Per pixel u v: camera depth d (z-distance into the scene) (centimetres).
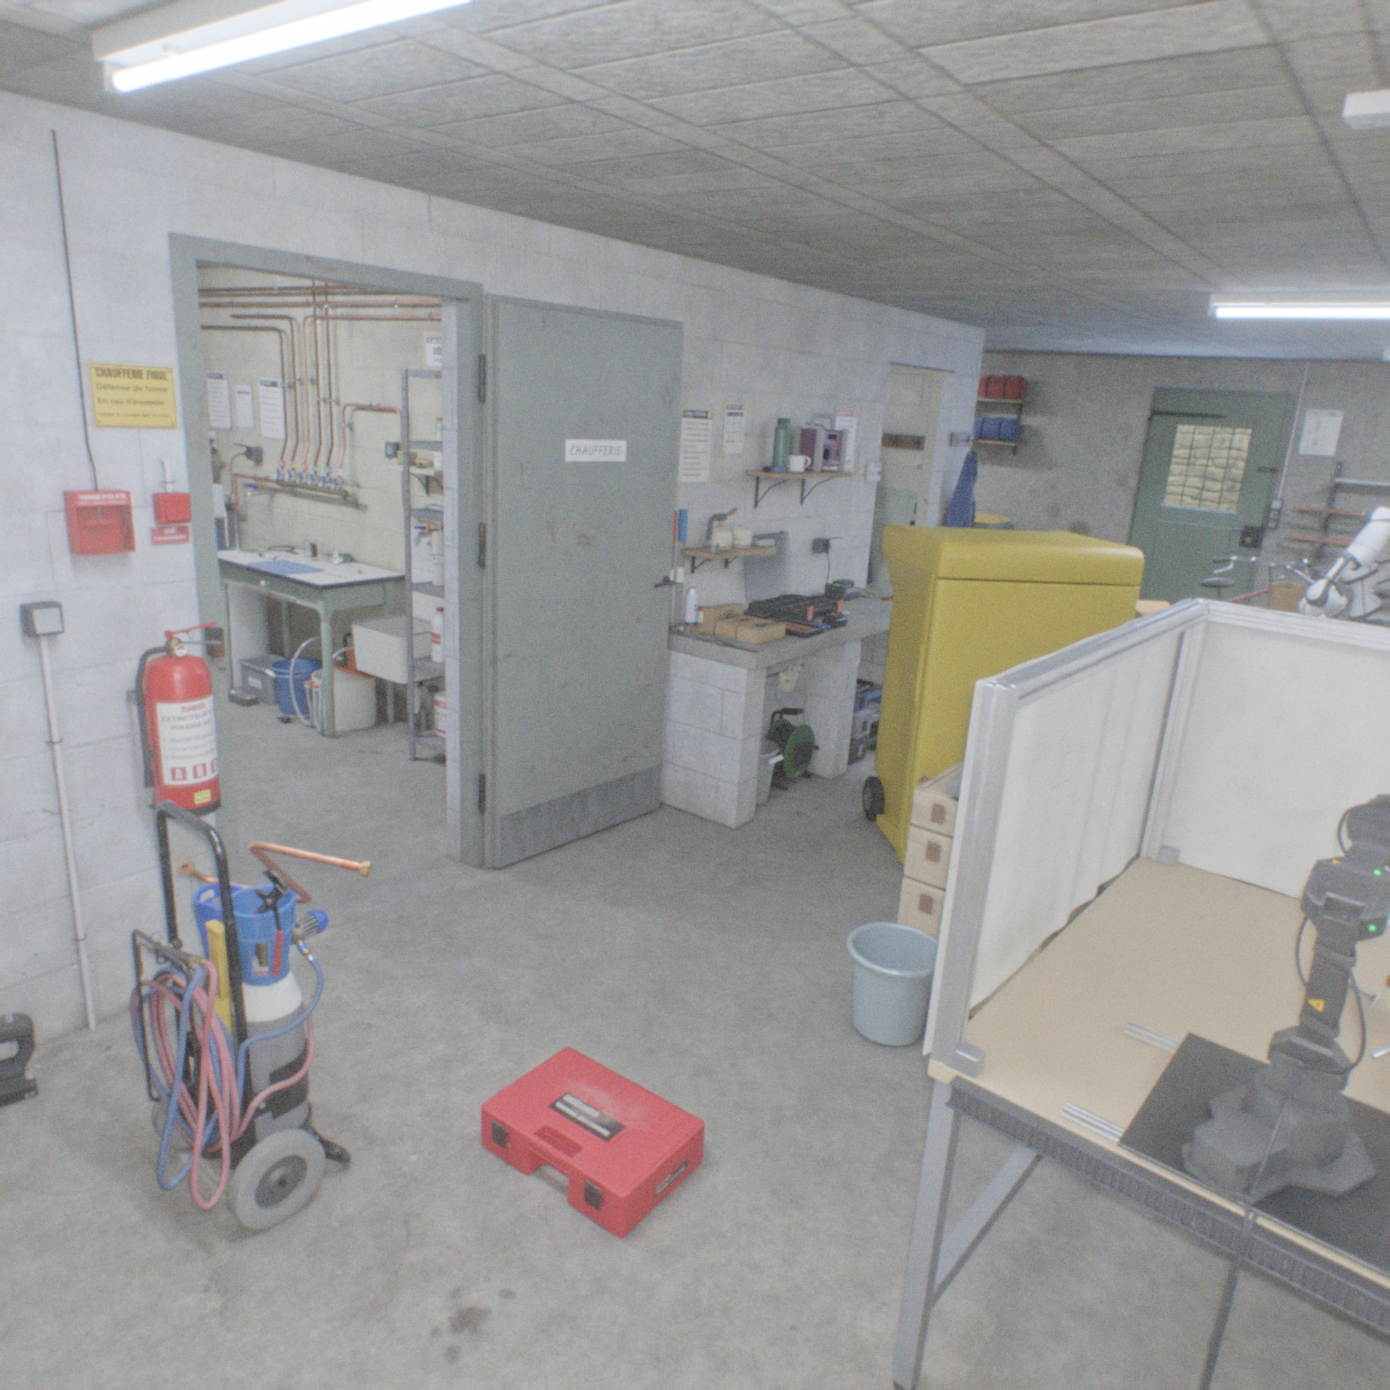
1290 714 229.4
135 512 256.4
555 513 360.0
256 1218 210.6
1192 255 325.7
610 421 369.7
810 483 515.7
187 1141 233.3
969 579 376.7
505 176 271.1
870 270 408.5
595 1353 191.1
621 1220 215.8
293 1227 215.0
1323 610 440.1
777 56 164.1
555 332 341.6
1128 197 249.1
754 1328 198.4
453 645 362.2
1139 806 246.2
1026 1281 213.2
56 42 180.6
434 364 430.8
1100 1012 184.3
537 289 345.5
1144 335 619.5
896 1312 203.9
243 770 458.9
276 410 557.5
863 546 577.2
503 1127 231.9
